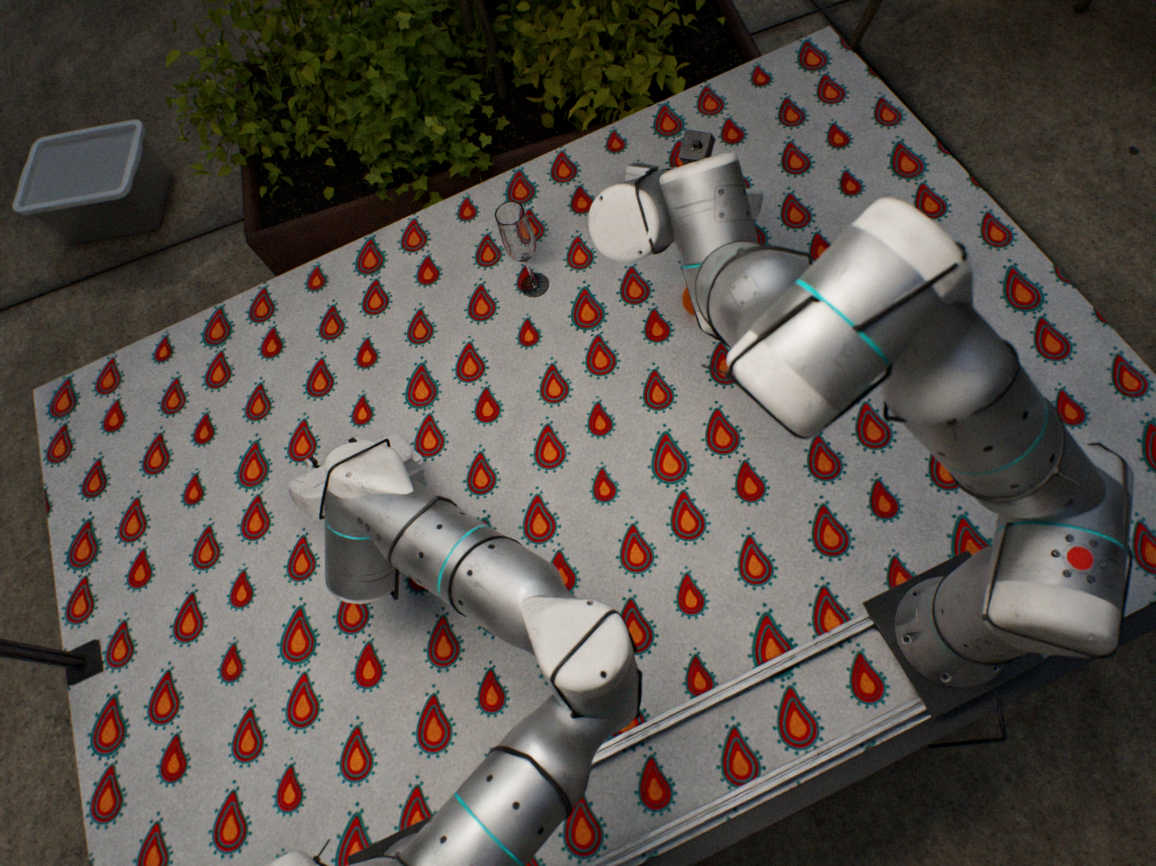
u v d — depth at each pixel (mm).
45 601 2196
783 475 1265
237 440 1454
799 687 1128
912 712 1073
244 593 1322
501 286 1508
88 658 1303
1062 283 1331
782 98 1600
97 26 3322
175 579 1353
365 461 964
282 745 1206
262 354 1529
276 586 1319
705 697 1123
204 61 2009
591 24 1779
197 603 1328
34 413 2486
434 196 1974
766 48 2661
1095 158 2278
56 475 1484
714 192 895
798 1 2733
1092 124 2330
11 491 2373
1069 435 686
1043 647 770
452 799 778
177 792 1200
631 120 1637
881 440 1264
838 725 1099
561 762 777
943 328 573
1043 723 1695
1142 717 1670
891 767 1705
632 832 1083
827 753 1069
